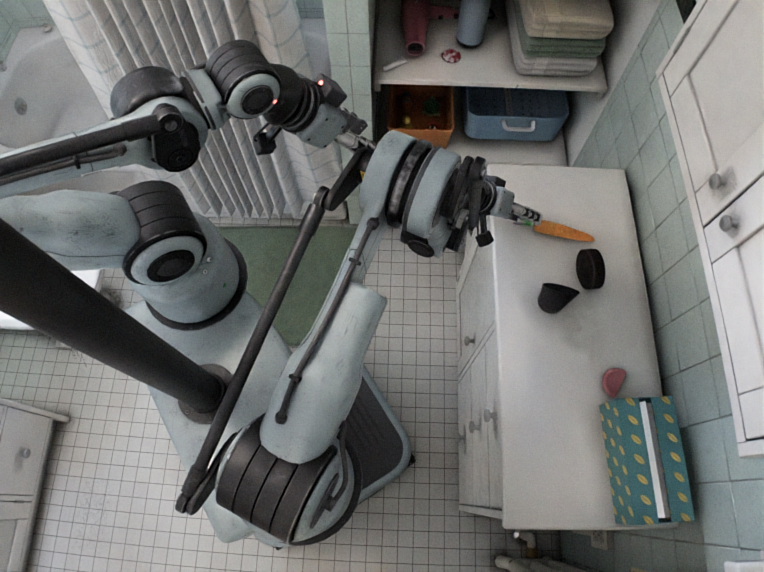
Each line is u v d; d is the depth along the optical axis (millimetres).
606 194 1246
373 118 1669
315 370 528
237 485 517
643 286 1151
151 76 516
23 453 1595
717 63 673
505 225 1217
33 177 470
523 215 1041
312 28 2082
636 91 1256
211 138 1618
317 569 1681
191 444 739
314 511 524
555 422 1042
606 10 1267
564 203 1238
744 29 611
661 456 930
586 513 973
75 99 2369
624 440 943
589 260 1091
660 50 1130
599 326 1118
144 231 626
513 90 1867
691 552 944
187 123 492
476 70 1457
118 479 1799
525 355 1097
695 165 724
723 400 884
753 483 786
